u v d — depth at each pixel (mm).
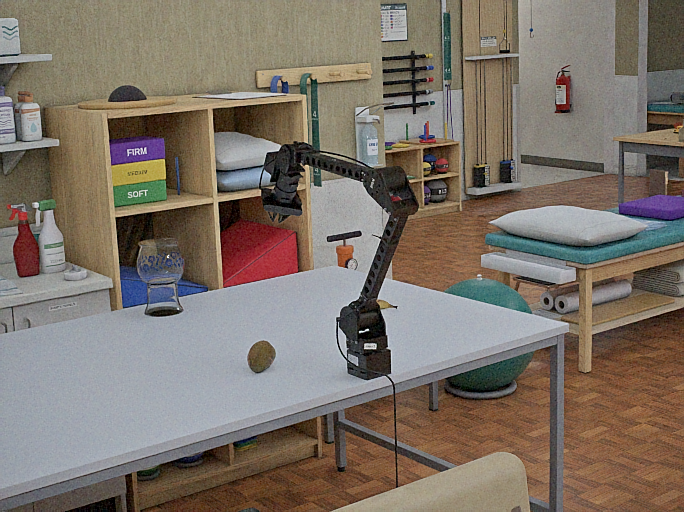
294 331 3411
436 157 10097
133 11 4338
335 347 3232
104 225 3901
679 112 11229
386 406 5118
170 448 2574
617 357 5687
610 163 11796
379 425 4886
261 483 4325
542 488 4179
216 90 4418
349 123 5040
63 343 3376
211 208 4110
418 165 9648
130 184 3979
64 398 2879
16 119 3969
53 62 4177
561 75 11983
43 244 3941
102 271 3976
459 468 1758
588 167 12040
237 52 4642
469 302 3667
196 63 4536
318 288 3932
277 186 3148
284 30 4763
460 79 10300
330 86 4948
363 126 5074
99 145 3832
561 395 3419
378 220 5211
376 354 2935
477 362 3171
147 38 4391
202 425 2653
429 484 1704
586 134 11998
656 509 3962
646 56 11361
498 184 10621
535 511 3562
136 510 4083
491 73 10457
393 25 9734
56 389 2953
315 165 3007
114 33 4305
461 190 10494
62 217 4197
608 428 4742
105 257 3936
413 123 10032
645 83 11413
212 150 4056
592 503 4034
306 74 4785
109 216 3856
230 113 4656
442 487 1704
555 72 12214
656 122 11538
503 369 5053
